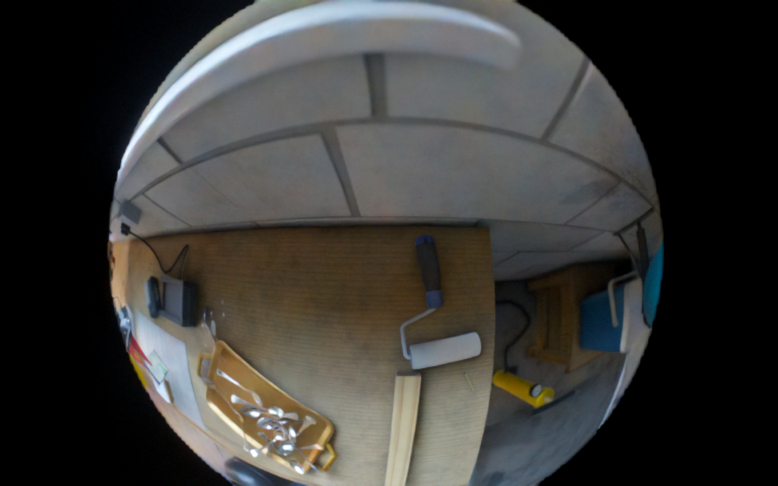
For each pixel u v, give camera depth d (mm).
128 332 152
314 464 276
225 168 227
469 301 380
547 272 1020
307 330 373
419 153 231
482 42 63
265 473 479
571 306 770
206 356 333
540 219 373
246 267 407
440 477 268
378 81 142
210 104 121
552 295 1030
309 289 393
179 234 438
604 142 130
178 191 249
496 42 60
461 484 252
